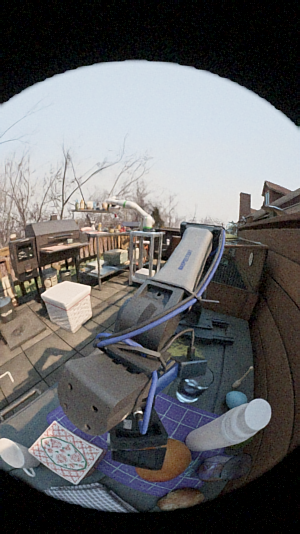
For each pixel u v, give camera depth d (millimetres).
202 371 156
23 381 738
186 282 163
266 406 80
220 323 607
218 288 740
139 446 94
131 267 2367
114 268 2627
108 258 2752
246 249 968
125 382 99
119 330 157
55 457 78
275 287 498
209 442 107
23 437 121
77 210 1936
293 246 331
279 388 203
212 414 246
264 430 125
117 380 99
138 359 122
